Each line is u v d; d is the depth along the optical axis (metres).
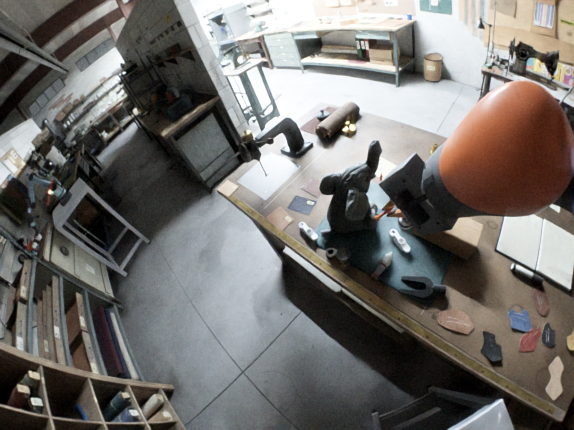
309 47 3.869
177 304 1.766
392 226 0.762
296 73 4.085
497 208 0.180
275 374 1.281
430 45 2.626
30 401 0.339
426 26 2.434
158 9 1.480
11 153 1.698
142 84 3.087
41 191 2.213
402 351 1.175
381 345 1.236
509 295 0.500
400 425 0.754
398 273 0.662
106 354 1.262
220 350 1.453
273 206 0.960
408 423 0.733
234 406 1.185
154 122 2.198
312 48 3.928
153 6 1.483
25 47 0.947
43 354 0.815
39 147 2.561
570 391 0.235
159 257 2.147
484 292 0.538
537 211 0.152
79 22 2.272
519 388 0.335
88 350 1.056
